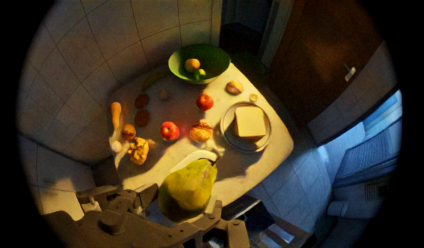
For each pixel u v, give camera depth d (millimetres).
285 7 580
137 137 429
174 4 344
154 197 114
